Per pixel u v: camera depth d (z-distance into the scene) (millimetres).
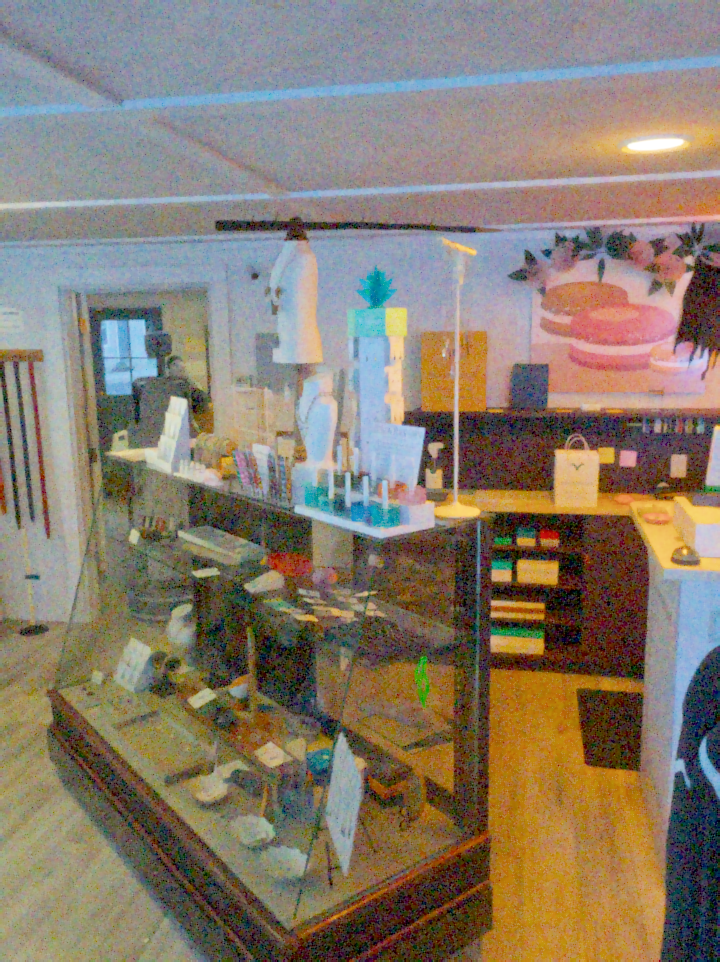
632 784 3272
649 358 4186
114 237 4257
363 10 1240
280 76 1557
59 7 1221
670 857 1370
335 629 2238
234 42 1371
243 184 2717
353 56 1448
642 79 1558
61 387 4868
